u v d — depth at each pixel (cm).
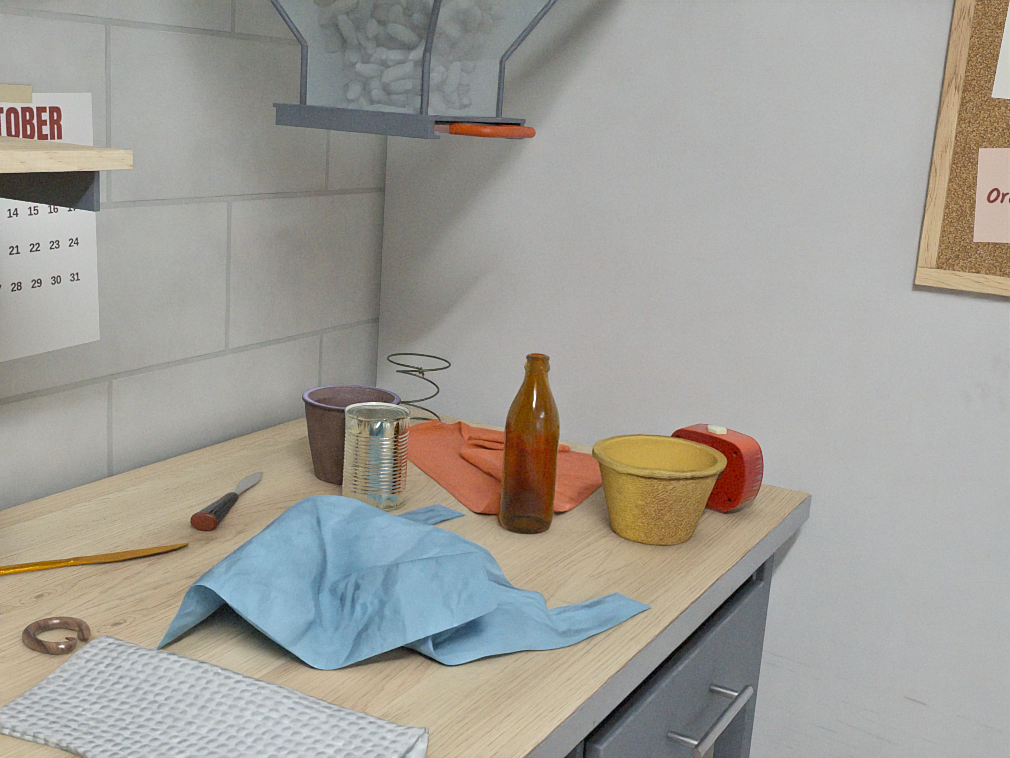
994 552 152.0
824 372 158.7
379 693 97.7
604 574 125.4
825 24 151.5
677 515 132.9
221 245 157.2
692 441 142.7
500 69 136.9
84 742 86.2
